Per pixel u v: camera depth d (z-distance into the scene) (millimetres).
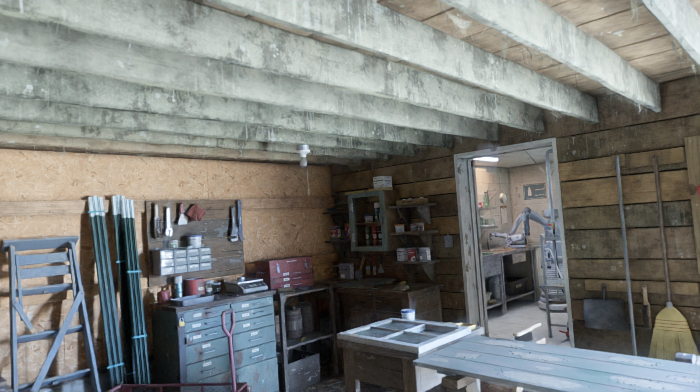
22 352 3295
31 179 3421
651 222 3318
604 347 3531
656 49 2562
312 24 1511
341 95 2732
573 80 3071
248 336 4008
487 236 7961
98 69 1799
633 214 3395
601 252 3540
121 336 3766
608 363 2095
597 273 3563
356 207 5077
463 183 4431
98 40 1808
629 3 1956
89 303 3622
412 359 2503
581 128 3635
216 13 1721
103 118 2625
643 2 1474
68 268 3406
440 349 2627
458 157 4392
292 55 1968
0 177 3291
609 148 3498
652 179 3313
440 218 4517
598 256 3555
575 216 3667
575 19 2085
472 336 2716
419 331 2967
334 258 5446
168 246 4041
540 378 1965
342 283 4743
